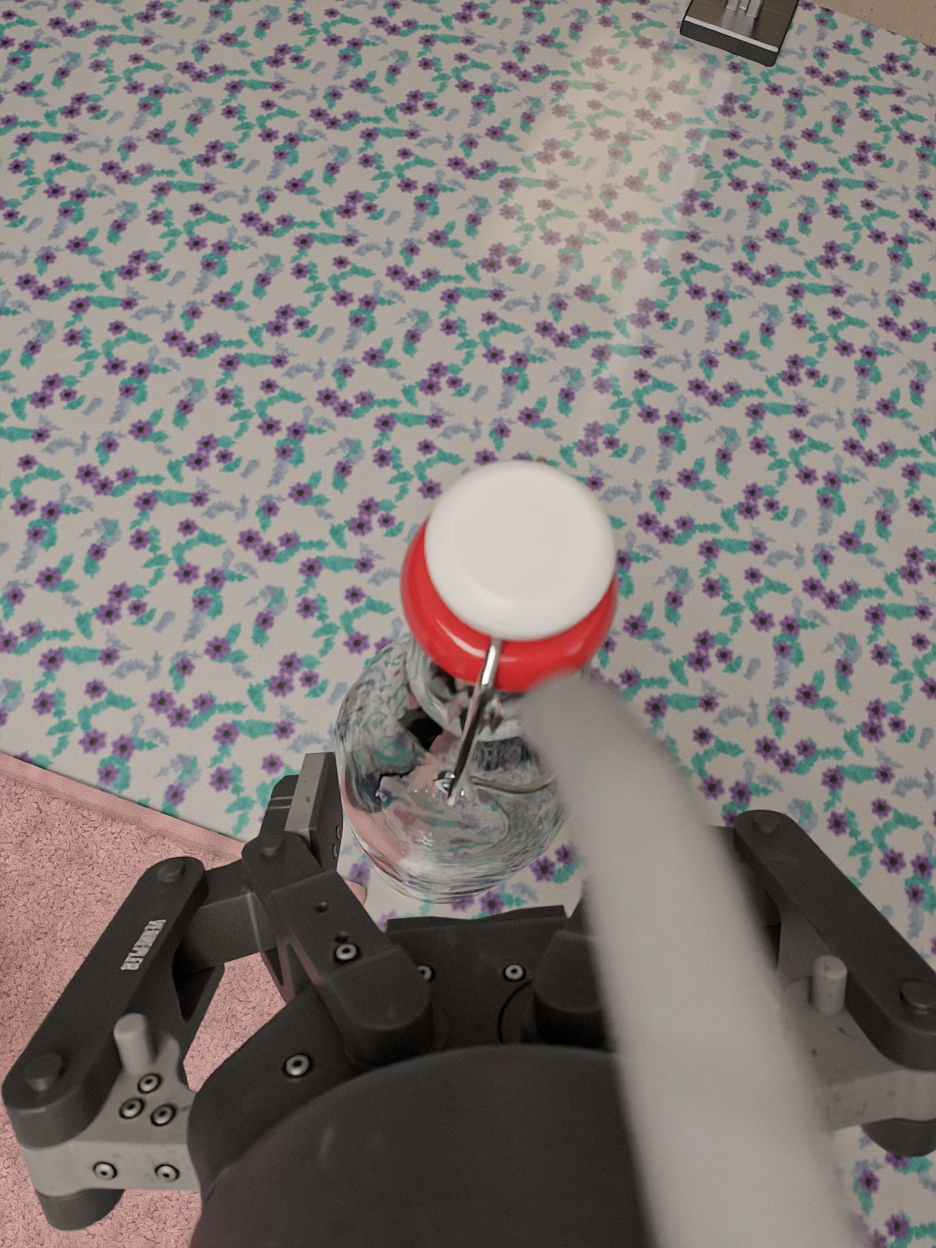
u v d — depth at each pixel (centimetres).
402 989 12.4
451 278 44.9
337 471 40.9
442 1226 7.3
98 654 37.4
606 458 42.1
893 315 46.2
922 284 47.0
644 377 43.8
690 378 44.0
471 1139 8.0
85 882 34.0
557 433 42.4
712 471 42.3
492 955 14.2
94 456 40.3
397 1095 8.7
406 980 12.6
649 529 41.1
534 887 35.5
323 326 43.5
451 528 11.0
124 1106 12.5
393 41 50.2
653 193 47.7
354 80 49.0
